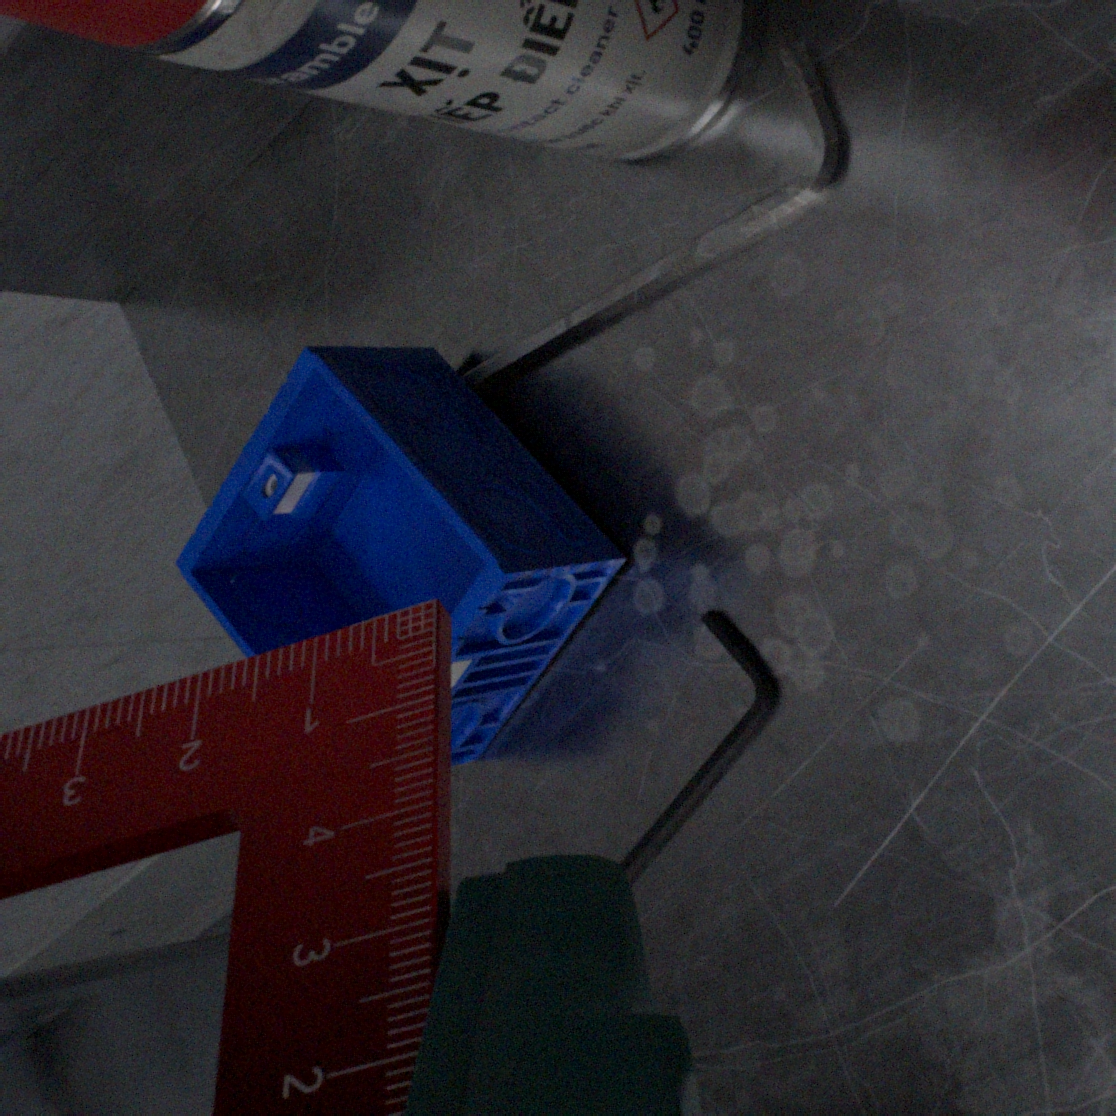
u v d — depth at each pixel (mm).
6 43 509
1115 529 436
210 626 1160
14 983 1652
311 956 137
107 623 1093
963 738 459
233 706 158
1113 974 437
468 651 496
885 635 471
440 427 514
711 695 501
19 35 507
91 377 856
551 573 492
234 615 535
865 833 475
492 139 543
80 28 379
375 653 156
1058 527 444
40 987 1698
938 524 462
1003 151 452
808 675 484
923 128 464
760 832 493
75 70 529
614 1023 106
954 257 459
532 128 470
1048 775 446
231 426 607
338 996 134
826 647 481
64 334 817
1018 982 451
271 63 404
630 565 516
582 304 520
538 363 534
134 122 559
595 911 127
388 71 421
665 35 466
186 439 619
